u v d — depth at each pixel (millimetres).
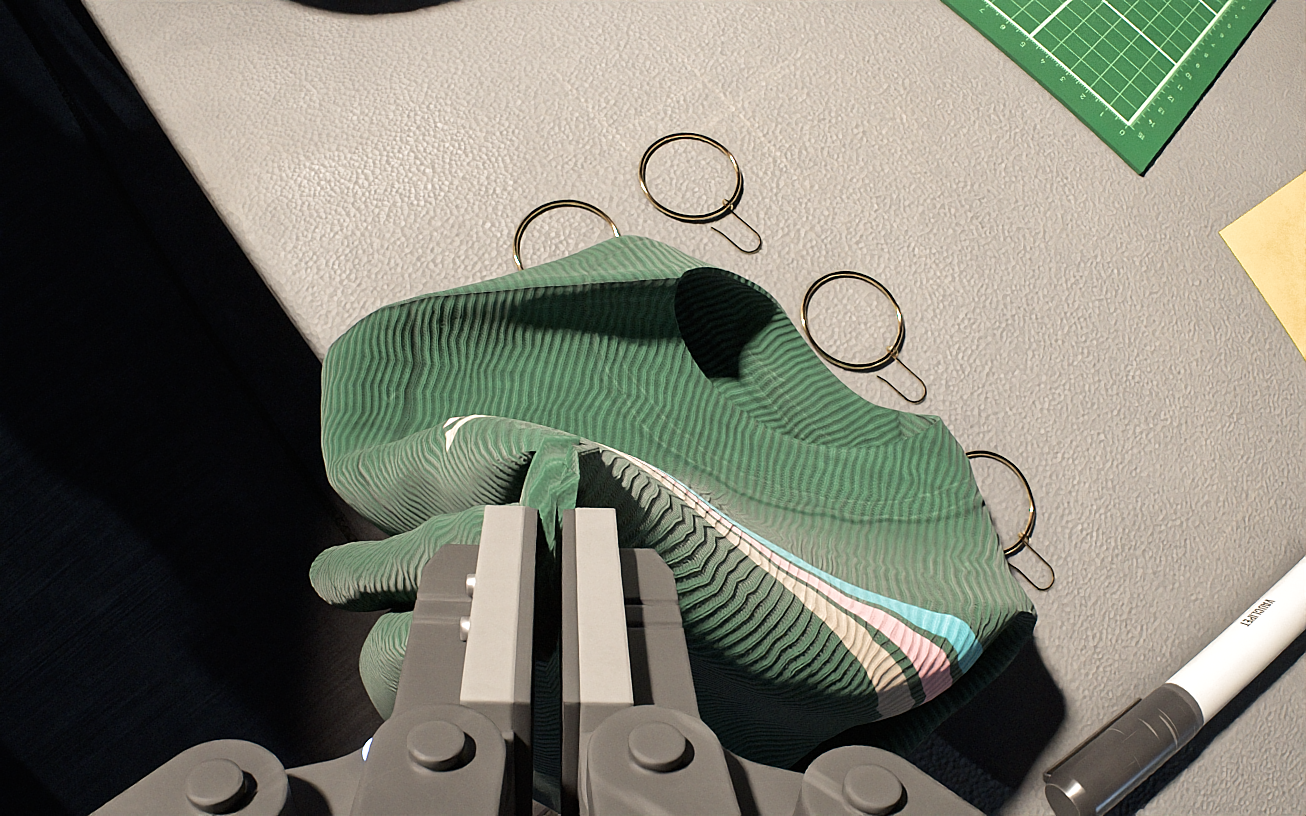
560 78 275
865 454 234
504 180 261
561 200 260
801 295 264
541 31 280
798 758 200
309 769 74
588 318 231
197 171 249
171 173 1028
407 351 232
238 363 976
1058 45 313
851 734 207
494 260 252
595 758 74
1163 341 280
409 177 257
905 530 219
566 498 112
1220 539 260
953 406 260
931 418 238
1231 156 314
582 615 93
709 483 222
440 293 226
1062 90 305
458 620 96
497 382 234
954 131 293
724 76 285
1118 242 290
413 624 94
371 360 230
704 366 248
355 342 229
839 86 291
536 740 154
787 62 291
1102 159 300
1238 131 319
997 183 289
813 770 75
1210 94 323
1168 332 281
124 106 1047
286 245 244
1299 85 337
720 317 253
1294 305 295
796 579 164
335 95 262
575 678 84
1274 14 350
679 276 220
